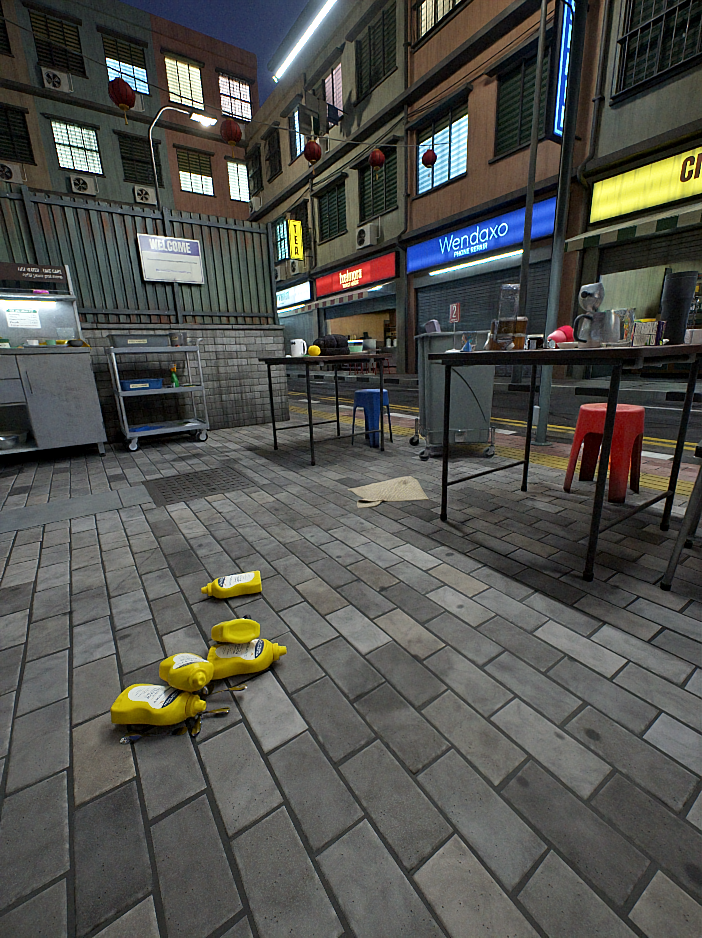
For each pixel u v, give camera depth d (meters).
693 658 1.000
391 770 0.758
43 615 1.263
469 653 1.042
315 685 0.958
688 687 0.918
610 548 1.553
